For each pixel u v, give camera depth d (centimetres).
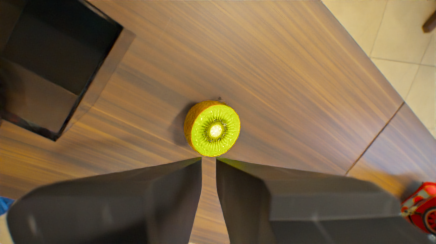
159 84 19.5
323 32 21.9
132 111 19.7
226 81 21.1
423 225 35.4
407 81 170.8
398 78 166.7
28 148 18.5
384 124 29.9
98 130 19.5
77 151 19.7
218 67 20.3
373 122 29.1
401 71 164.8
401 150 33.4
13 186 19.3
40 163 19.2
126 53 17.8
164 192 5.3
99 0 15.9
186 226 7.7
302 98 24.3
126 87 18.8
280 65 22.0
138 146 21.2
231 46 19.9
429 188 35.1
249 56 20.7
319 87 24.4
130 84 18.8
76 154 19.8
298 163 28.1
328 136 27.7
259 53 20.9
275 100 23.4
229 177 7.7
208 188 25.6
